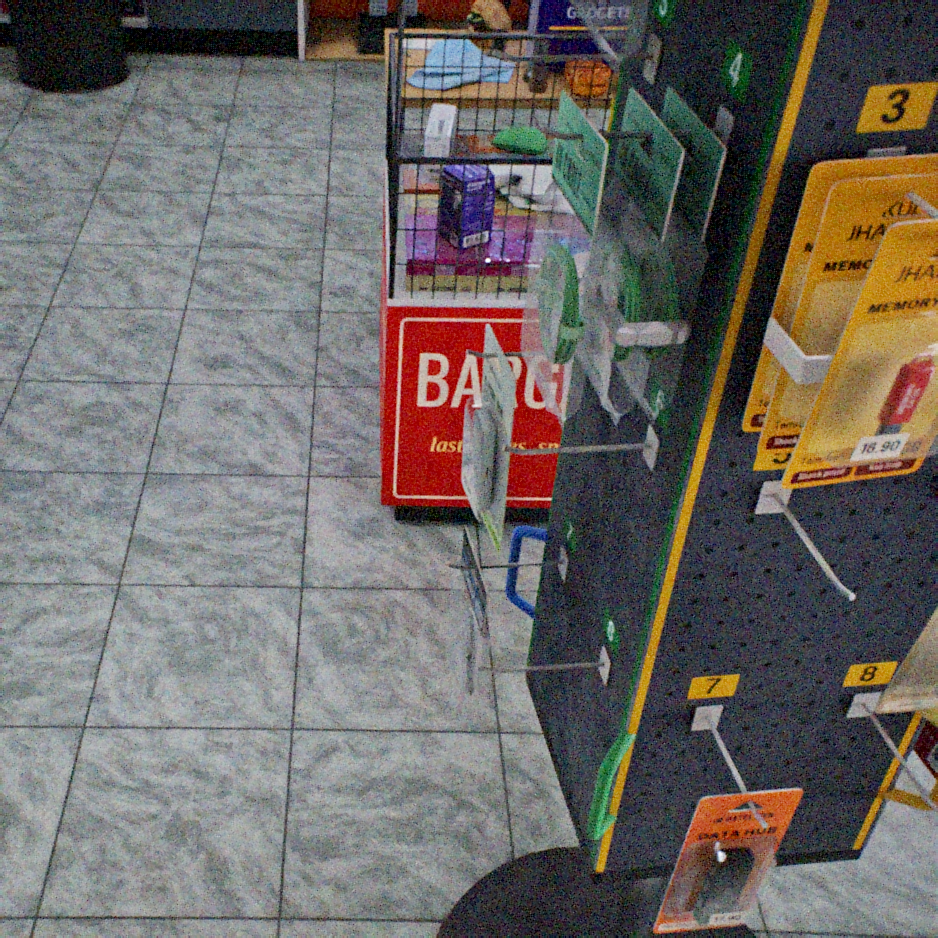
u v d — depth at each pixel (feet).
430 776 5.995
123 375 8.814
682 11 2.517
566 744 3.796
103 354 9.034
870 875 5.618
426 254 6.412
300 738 6.171
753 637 3.006
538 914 5.314
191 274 10.031
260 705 6.341
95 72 13.074
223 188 11.345
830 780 3.445
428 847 5.674
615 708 3.272
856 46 2.058
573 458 3.482
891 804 5.929
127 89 13.246
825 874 5.614
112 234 10.568
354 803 5.861
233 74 13.670
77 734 6.177
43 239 10.466
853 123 2.147
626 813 3.427
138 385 8.714
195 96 13.133
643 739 3.217
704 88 2.430
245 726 6.228
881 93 2.118
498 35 7.354
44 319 9.417
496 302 6.429
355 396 8.646
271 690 6.424
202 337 9.250
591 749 3.529
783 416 2.387
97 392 8.634
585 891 5.412
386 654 6.643
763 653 3.050
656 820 3.468
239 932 5.323
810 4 2.009
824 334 2.278
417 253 6.420
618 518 3.123
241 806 5.839
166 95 13.137
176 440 8.192
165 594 6.996
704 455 2.597
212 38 14.075
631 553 3.043
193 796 5.882
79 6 12.610
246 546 7.339
